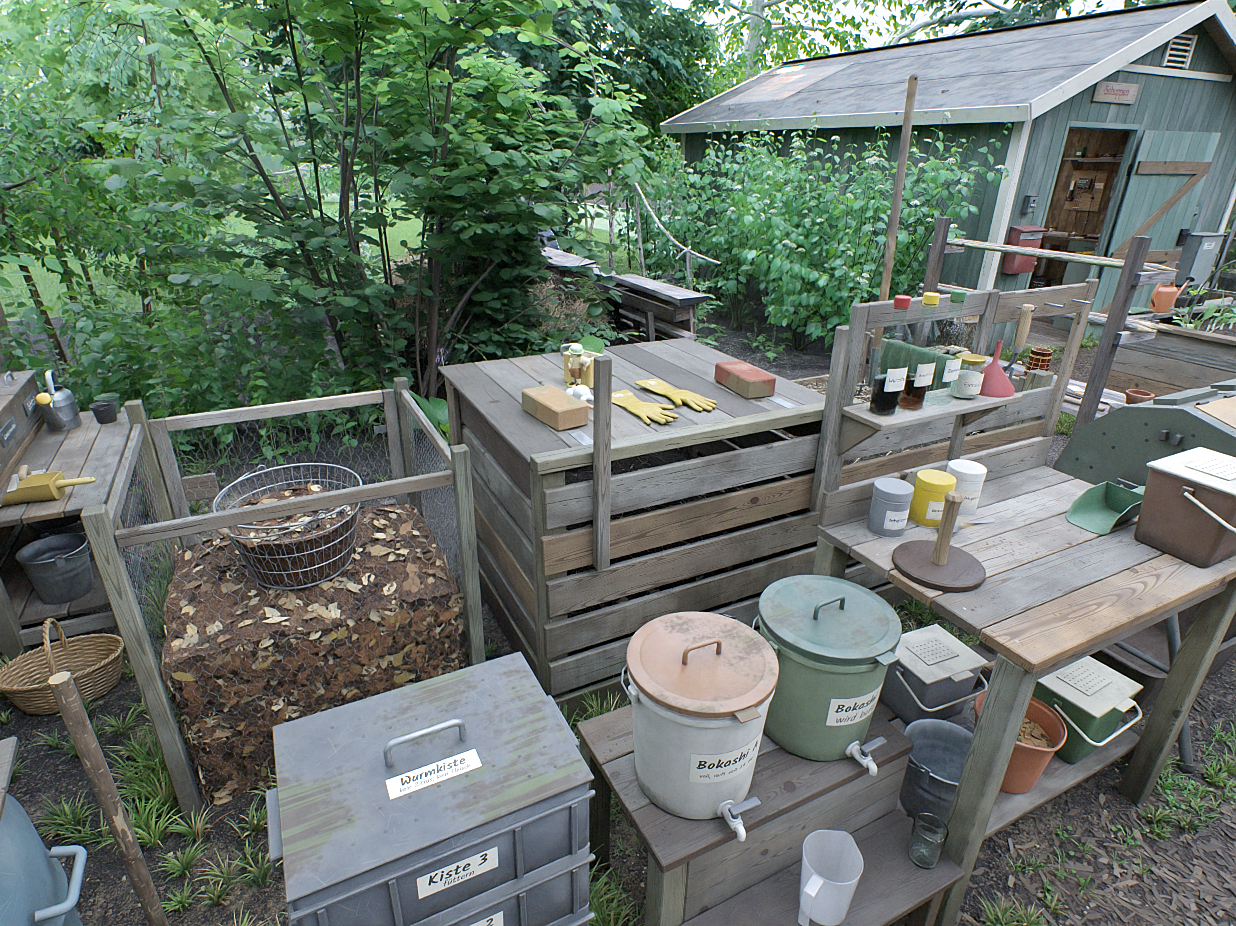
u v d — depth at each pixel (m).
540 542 1.975
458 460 1.891
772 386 2.380
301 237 3.904
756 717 1.266
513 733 1.059
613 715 1.688
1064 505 1.909
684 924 1.439
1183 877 1.821
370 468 4.105
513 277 4.543
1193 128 6.628
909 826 1.654
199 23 3.983
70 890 0.923
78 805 1.923
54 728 2.243
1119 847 1.896
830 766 1.554
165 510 2.355
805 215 6.036
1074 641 1.371
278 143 4.298
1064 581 1.566
